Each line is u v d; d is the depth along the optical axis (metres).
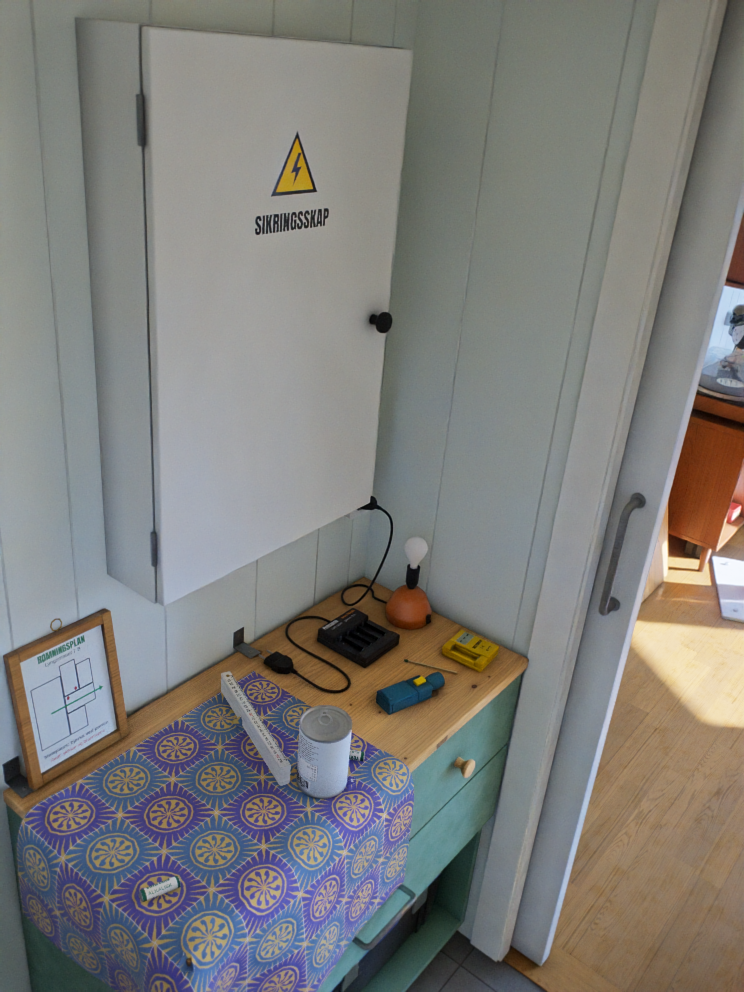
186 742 1.347
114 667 1.303
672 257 1.292
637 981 1.927
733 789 2.470
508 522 1.568
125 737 1.347
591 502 1.441
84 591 1.245
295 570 1.634
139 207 0.982
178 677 1.473
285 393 1.251
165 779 1.278
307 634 1.617
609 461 1.404
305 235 1.173
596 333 1.347
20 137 0.952
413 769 1.360
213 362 1.121
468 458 1.579
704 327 1.294
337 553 1.726
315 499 1.396
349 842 1.236
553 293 1.380
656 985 1.922
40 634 1.209
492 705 1.558
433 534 1.686
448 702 1.482
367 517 1.767
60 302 1.059
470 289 1.470
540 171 1.333
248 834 1.202
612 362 1.345
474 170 1.400
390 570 1.785
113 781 1.266
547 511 1.510
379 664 1.557
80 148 1.011
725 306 3.877
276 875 1.144
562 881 1.812
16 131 0.947
